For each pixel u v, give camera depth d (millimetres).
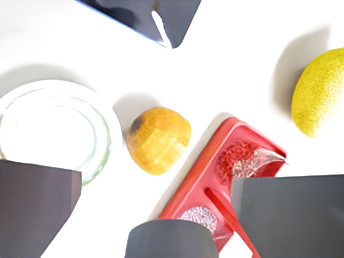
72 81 218
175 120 211
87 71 219
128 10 206
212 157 261
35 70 207
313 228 70
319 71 247
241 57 261
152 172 215
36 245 84
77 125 222
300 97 261
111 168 228
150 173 219
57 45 206
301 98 259
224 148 285
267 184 92
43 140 217
